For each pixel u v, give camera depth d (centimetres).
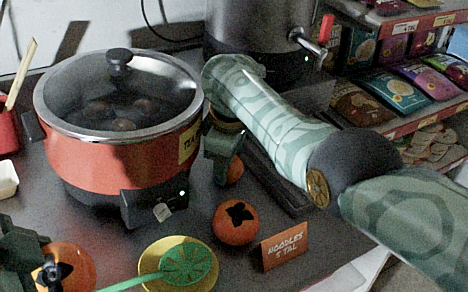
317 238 71.9
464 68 134.4
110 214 71.7
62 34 84.9
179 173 68.8
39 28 81.7
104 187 64.2
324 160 38.1
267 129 49.9
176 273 62.0
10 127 76.8
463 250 25.7
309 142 43.4
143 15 87.0
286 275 65.5
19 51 82.1
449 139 146.9
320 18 104.5
